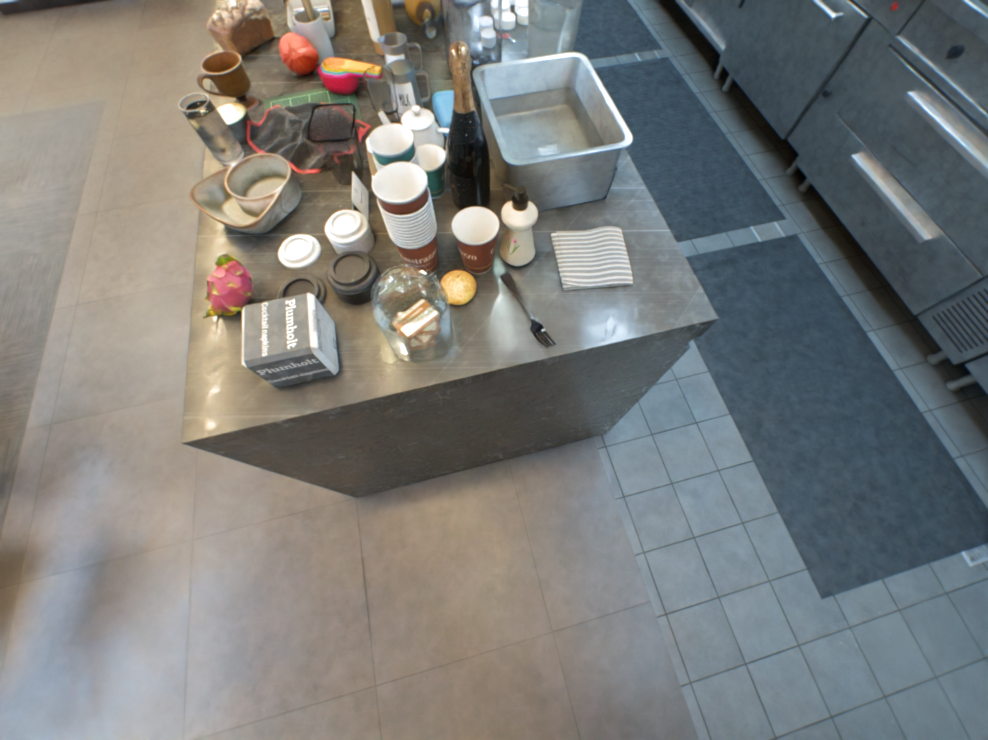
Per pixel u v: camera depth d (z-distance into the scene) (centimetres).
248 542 145.7
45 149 230.8
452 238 87.4
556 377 86.5
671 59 269.8
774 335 181.3
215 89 108.4
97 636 133.3
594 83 86.4
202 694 127.2
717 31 248.0
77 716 124.5
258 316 66.3
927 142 153.5
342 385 73.1
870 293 192.4
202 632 134.2
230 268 72.8
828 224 210.2
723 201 215.0
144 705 125.8
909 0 149.7
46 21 286.8
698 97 253.1
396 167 66.6
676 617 136.9
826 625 136.0
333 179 94.5
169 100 249.4
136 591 138.9
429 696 127.5
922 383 173.2
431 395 77.6
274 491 153.2
